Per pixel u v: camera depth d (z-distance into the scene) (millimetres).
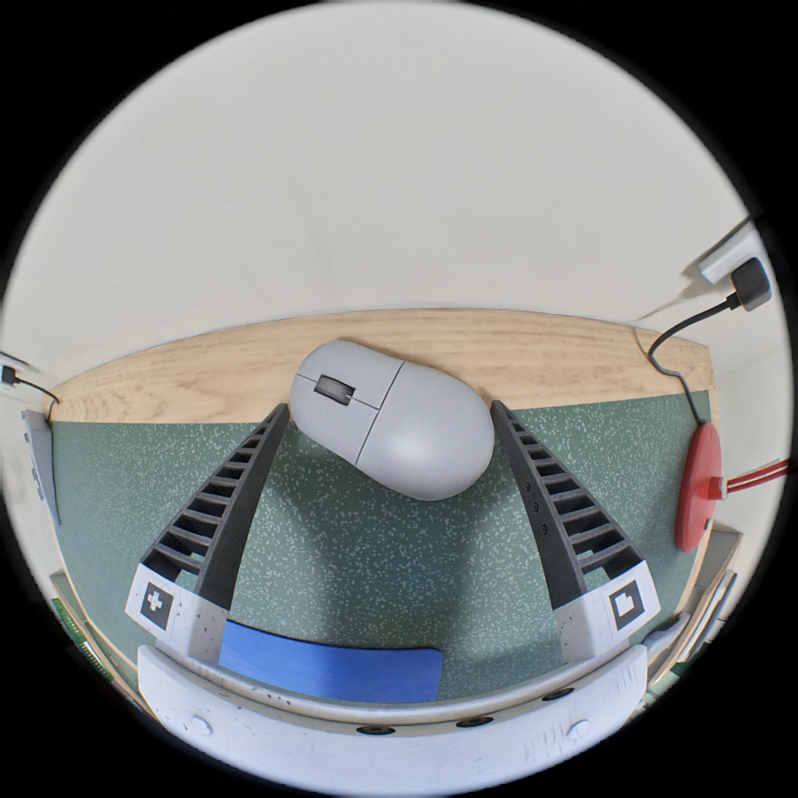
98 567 111
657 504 134
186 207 57
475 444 114
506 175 62
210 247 85
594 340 159
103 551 119
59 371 129
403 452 110
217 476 84
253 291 130
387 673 113
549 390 152
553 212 75
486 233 97
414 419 110
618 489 139
